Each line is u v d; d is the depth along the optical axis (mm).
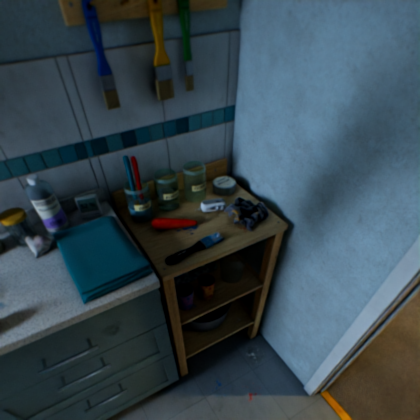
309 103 764
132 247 830
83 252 816
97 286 731
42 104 747
